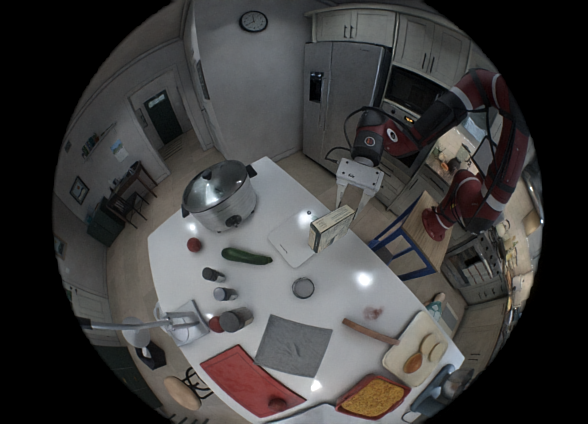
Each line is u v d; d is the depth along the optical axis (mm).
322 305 403
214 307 380
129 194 1547
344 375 236
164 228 547
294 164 2150
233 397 142
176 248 494
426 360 171
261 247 518
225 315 271
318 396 181
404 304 368
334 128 1389
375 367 235
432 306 831
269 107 1415
